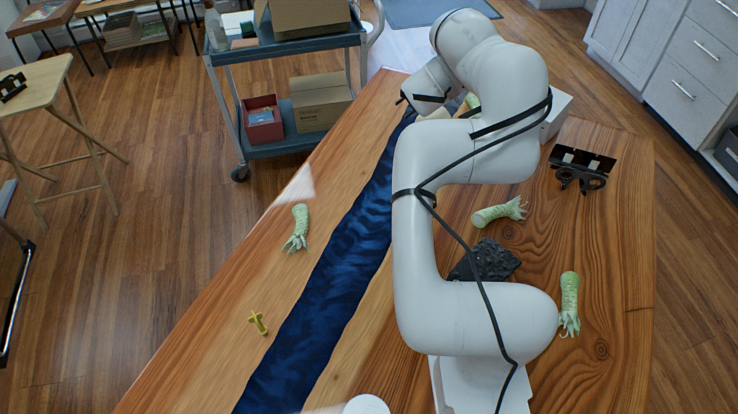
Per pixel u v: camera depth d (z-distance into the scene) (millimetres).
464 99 1064
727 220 1720
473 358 473
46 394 1271
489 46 460
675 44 1855
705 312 1435
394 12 3011
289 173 1942
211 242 1690
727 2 1495
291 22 1393
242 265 747
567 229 789
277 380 614
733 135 1674
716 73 1664
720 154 1779
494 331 383
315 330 666
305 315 683
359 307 691
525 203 834
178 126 2187
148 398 593
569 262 741
